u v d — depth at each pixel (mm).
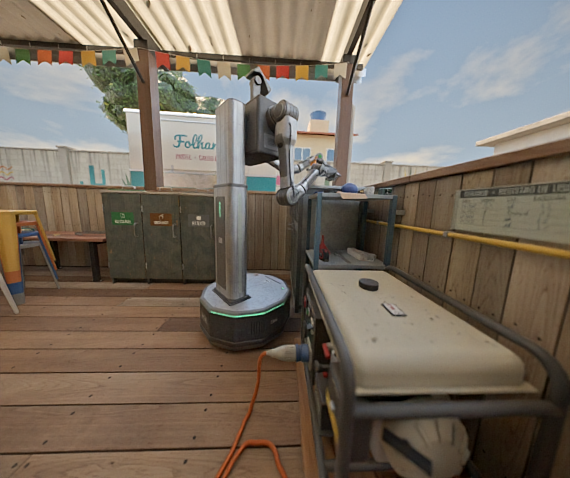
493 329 432
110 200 1653
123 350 989
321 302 505
